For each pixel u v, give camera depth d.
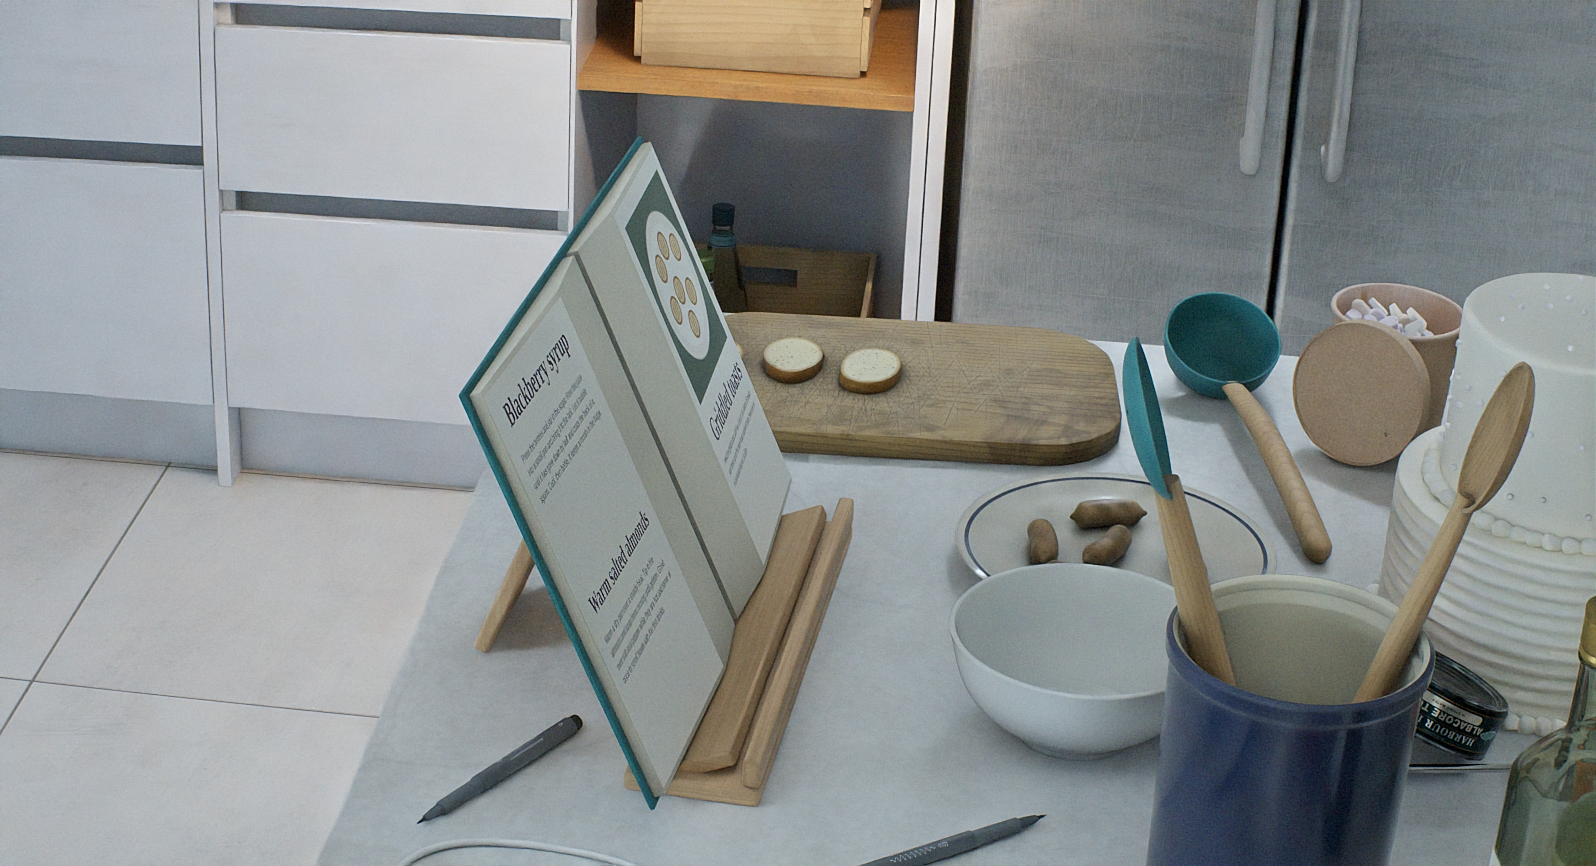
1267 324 1.992
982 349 2.001
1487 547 1.560
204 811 3.068
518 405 1.407
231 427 3.768
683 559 1.556
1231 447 1.914
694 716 1.511
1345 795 1.326
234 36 3.506
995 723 1.573
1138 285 3.404
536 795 1.484
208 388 3.728
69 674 3.318
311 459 3.829
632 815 1.472
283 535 3.672
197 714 3.254
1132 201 3.358
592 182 3.724
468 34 3.530
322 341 3.683
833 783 1.509
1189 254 3.381
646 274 1.621
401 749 1.519
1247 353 2.008
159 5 3.496
